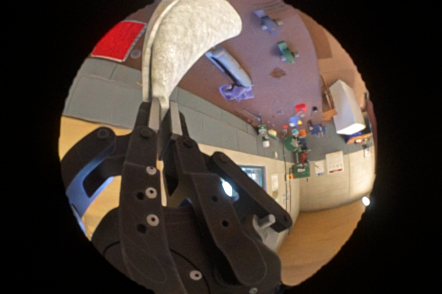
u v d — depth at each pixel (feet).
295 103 3.140
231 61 1.704
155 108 0.241
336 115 6.017
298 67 1.854
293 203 9.243
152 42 0.272
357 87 4.719
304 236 6.516
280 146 7.649
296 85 2.391
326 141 11.326
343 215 6.591
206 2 0.347
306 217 10.039
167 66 0.267
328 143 11.153
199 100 2.924
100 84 1.282
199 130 2.776
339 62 3.651
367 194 6.061
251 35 1.348
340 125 5.771
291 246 5.809
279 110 3.577
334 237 4.311
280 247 6.127
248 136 4.446
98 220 0.960
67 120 0.760
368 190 6.100
